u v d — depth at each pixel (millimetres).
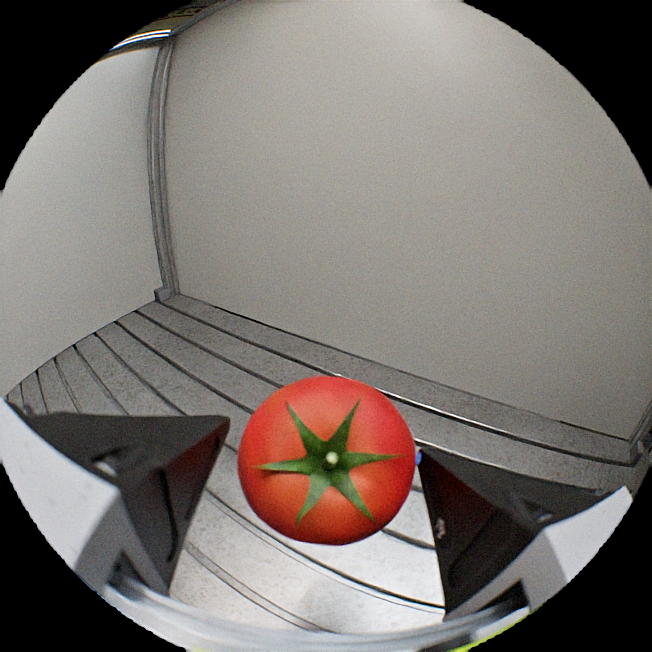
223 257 544
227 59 339
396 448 80
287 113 350
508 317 323
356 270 411
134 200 523
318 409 84
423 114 269
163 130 484
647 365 206
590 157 178
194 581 169
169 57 374
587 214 215
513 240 283
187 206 541
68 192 370
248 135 397
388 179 331
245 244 499
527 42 116
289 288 490
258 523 236
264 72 329
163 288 648
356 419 82
